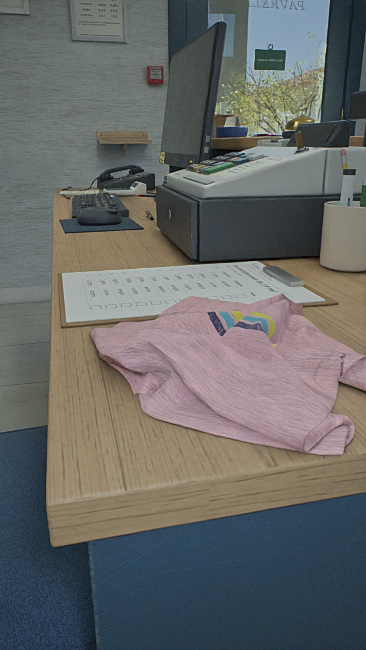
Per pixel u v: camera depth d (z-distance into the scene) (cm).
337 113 318.2
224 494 28.9
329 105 315.3
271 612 33.8
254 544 31.3
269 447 30.9
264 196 76.6
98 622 30.5
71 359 43.6
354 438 31.8
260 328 40.9
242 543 31.1
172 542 29.7
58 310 56.4
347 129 76.4
